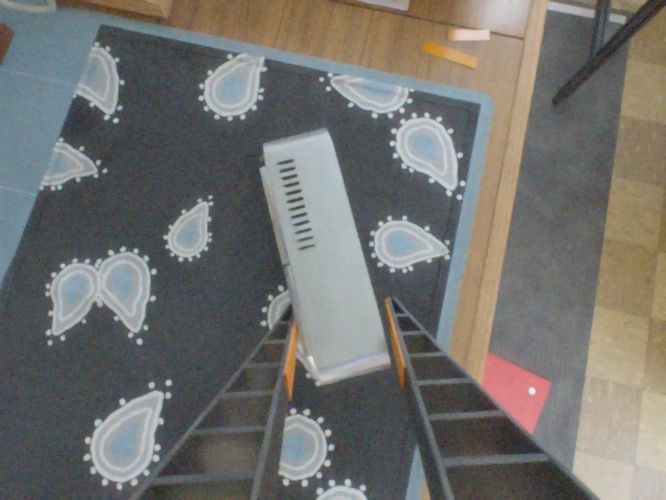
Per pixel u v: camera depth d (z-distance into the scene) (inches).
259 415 4.49
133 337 10.60
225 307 10.68
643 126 49.16
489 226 11.19
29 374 10.48
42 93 11.87
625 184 47.97
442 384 4.33
